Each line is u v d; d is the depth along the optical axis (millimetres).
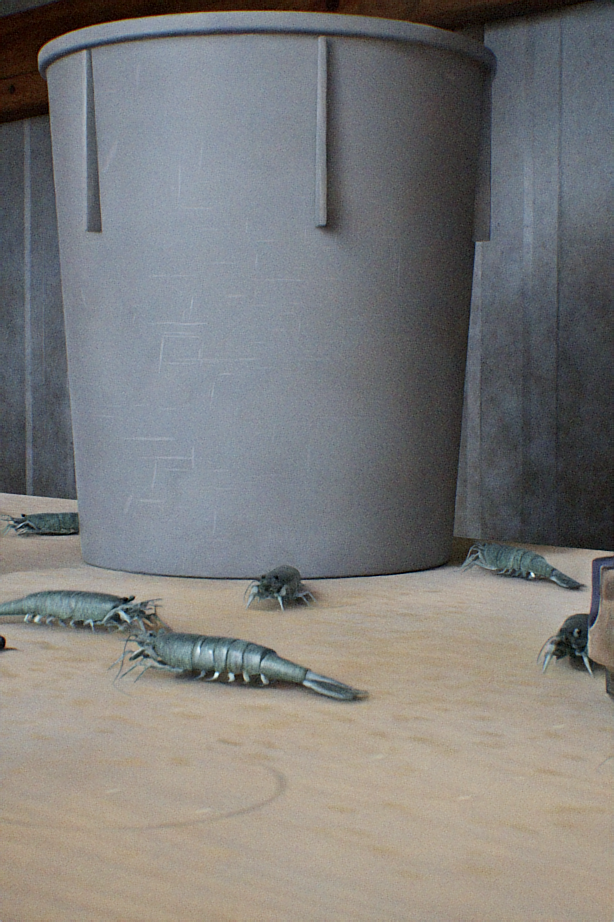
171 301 692
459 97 720
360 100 683
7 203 1551
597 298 1054
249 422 690
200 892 273
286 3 1202
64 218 741
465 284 748
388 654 506
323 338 690
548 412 1090
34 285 1527
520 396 1102
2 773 355
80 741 386
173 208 687
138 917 260
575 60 1061
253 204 680
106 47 696
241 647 449
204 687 455
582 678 471
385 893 273
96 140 707
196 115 679
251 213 680
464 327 753
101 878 280
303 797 335
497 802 332
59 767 360
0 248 1562
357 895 271
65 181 734
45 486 1520
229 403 690
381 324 700
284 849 298
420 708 427
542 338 1092
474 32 1147
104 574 718
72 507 1096
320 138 673
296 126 677
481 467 1129
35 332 1528
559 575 676
